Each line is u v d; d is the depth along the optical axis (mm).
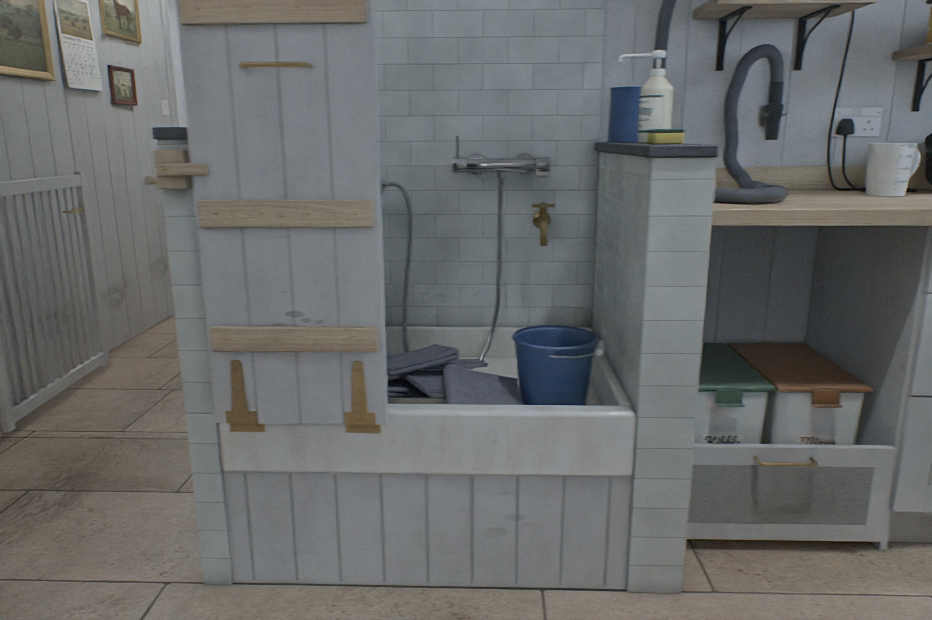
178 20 1391
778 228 2231
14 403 2916
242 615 1629
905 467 1793
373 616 1624
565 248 2258
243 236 1490
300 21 1371
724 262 2263
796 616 1618
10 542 1928
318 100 1418
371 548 1712
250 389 1574
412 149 2199
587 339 1869
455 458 1634
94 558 1853
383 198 2239
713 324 2313
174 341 3826
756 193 1707
